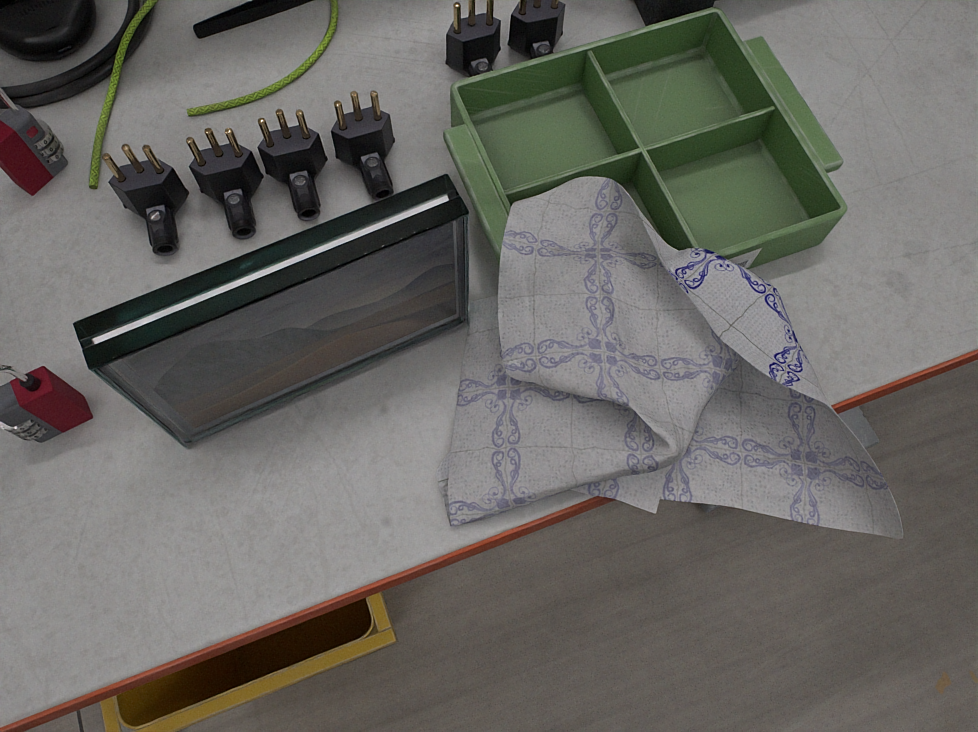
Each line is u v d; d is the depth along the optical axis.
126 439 0.416
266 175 0.479
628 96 0.503
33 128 0.442
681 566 1.286
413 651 1.227
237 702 0.810
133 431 0.418
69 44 0.496
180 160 0.481
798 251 0.465
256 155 0.484
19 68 0.503
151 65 0.507
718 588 1.274
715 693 1.216
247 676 1.203
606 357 0.384
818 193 0.454
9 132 0.432
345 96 0.502
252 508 0.404
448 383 0.432
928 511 1.330
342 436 0.420
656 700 1.210
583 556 1.287
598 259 0.418
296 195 0.459
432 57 0.515
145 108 0.494
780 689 1.221
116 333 0.314
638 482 0.408
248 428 0.420
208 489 0.407
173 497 0.405
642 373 0.392
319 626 1.232
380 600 0.850
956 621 1.265
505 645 1.234
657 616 1.256
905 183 0.489
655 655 1.234
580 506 0.411
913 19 0.538
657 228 0.466
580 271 0.410
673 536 1.303
